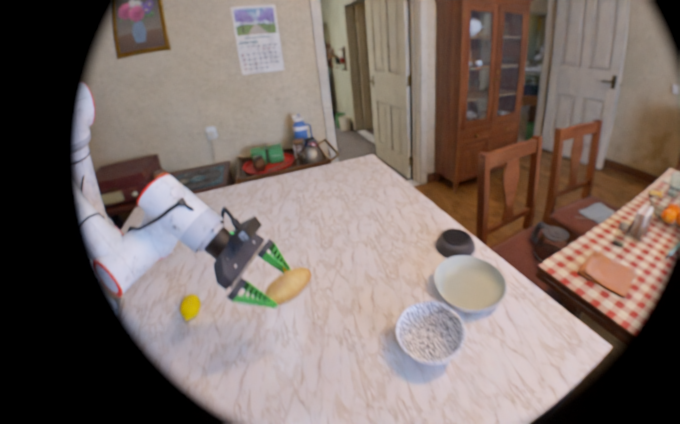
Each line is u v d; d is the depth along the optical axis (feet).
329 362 1.812
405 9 7.806
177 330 1.995
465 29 6.932
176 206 1.427
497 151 3.842
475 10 6.880
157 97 5.440
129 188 4.505
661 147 7.905
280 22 6.084
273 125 6.764
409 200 3.815
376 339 1.973
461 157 8.327
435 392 1.584
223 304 2.286
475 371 1.688
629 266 2.416
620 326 1.850
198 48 5.518
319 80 6.856
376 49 10.000
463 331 1.795
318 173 4.814
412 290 2.396
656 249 2.540
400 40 8.360
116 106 5.091
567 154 10.781
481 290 2.321
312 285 2.499
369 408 1.512
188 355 1.792
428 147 9.152
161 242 1.543
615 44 8.176
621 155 9.294
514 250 4.158
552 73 10.639
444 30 7.511
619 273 2.331
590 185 5.381
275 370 1.748
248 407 1.480
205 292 2.409
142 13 4.762
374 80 10.695
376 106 11.052
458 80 7.449
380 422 1.428
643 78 8.040
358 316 2.172
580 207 5.058
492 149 8.832
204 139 6.152
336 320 2.143
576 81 9.795
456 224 3.253
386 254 2.847
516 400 1.462
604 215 4.710
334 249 2.959
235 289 1.424
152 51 5.082
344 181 4.468
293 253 2.923
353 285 2.484
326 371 1.749
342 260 2.796
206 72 5.741
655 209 3.211
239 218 3.595
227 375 1.683
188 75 5.595
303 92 6.828
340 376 1.715
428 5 7.524
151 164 5.023
